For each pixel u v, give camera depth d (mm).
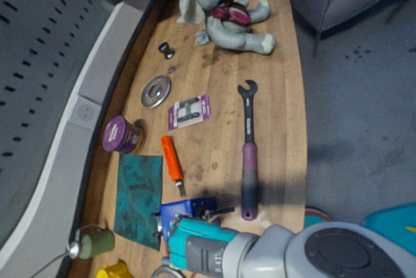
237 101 380
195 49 497
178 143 414
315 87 1164
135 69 603
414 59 930
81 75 401
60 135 347
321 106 1110
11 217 305
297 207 270
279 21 399
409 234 66
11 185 294
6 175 288
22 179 314
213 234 122
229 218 313
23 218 309
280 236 93
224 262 98
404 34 994
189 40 527
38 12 325
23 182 315
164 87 486
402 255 56
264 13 392
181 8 299
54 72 348
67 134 362
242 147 317
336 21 907
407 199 762
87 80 402
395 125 869
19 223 309
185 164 388
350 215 850
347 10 851
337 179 943
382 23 1069
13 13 300
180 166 393
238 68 406
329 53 1181
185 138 410
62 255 312
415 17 1003
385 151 857
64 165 356
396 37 1006
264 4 381
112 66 475
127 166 468
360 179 880
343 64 1110
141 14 555
